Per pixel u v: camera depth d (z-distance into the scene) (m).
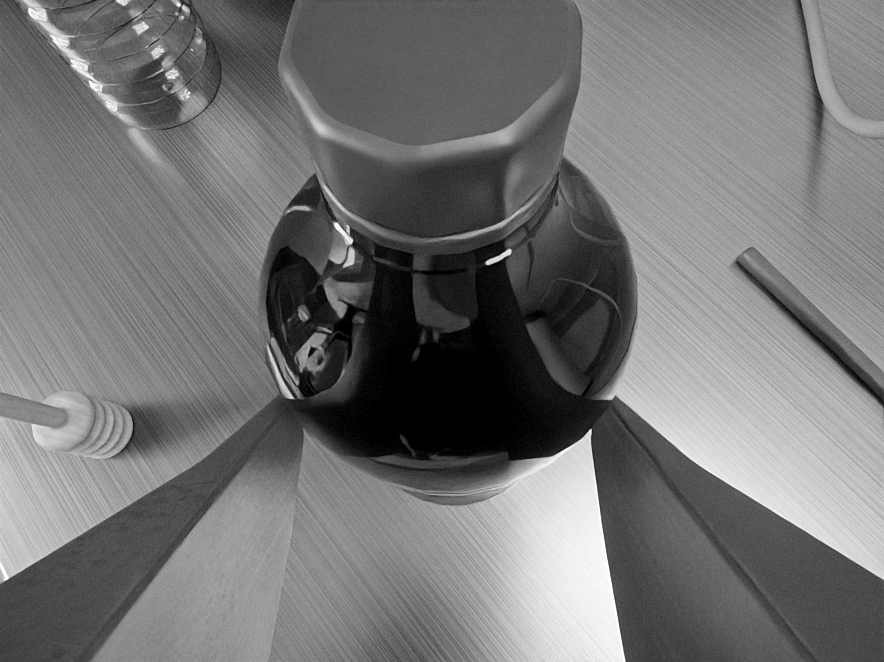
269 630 0.090
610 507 0.095
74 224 0.230
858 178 0.224
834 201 0.220
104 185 0.236
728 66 0.244
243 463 0.079
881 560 0.177
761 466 0.188
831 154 0.228
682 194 0.224
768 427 0.193
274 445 0.091
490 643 0.174
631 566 0.086
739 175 0.226
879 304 0.206
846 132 0.231
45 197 0.235
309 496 0.191
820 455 0.189
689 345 0.203
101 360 0.210
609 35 0.252
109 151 0.241
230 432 0.199
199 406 0.202
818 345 0.201
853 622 0.051
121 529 0.064
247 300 0.216
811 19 0.245
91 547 0.061
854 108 0.235
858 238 0.215
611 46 0.250
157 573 0.058
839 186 0.223
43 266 0.224
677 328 0.206
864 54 0.244
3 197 0.236
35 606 0.053
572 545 0.182
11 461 0.198
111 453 0.195
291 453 0.100
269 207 0.229
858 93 0.237
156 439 0.199
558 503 0.187
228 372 0.206
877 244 0.214
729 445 0.191
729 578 0.059
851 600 0.053
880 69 0.241
